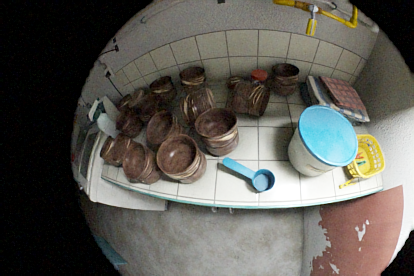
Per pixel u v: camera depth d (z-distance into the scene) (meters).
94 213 0.770
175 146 0.283
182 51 0.335
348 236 0.418
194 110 0.313
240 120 0.390
